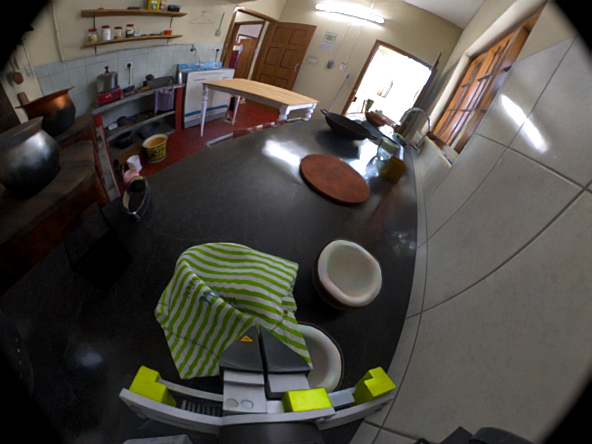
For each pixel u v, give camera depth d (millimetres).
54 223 138
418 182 664
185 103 1635
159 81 1144
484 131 240
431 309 202
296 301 228
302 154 494
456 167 360
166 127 1807
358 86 2223
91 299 97
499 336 62
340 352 146
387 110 7249
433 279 249
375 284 216
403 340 208
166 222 232
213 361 131
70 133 252
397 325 237
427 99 1750
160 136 1373
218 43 1574
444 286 208
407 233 415
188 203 271
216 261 208
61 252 91
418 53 1355
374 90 4188
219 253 215
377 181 542
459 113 693
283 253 273
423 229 408
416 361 146
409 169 797
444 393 69
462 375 70
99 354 62
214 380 121
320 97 2637
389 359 191
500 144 171
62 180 160
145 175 1247
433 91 1496
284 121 658
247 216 296
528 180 93
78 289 89
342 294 194
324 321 219
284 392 62
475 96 539
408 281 310
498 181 166
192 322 150
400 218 449
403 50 1446
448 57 1116
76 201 204
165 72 1305
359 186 461
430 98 1518
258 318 150
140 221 211
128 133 1273
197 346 139
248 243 264
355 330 219
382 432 75
